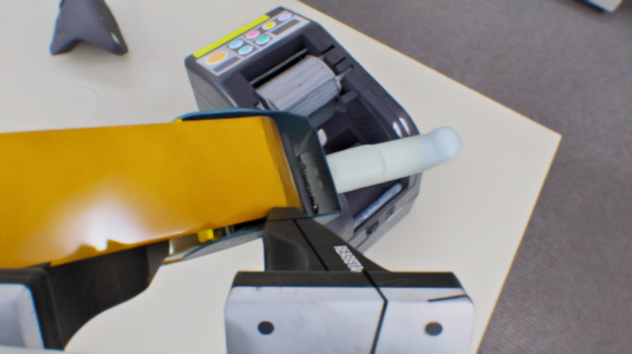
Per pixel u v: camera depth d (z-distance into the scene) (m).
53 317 0.085
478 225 0.473
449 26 1.664
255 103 0.362
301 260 0.117
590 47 1.682
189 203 0.133
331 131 0.422
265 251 0.133
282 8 0.432
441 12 1.695
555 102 1.537
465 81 1.544
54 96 0.500
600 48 1.684
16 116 0.484
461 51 1.609
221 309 0.410
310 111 0.387
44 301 0.083
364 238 0.406
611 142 1.479
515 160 0.516
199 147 0.141
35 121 0.483
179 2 0.584
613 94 1.580
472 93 0.557
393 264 0.444
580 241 1.298
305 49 0.405
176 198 0.131
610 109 1.546
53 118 0.487
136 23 0.561
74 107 0.496
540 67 1.609
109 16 0.529
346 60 0.392
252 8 0.591
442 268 0.447
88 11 0.485
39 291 0.081
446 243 0.460
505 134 0.532
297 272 0.083
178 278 0.419
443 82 0.561
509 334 1.154
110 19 0.526
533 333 1.161
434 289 0.077
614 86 1.599
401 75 0.560
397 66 0.567
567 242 1.292
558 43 1.675
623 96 1.580
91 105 0.499
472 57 1.601
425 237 0.461
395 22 1.648
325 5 1.656
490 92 1.532
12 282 0.079
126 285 0.129
